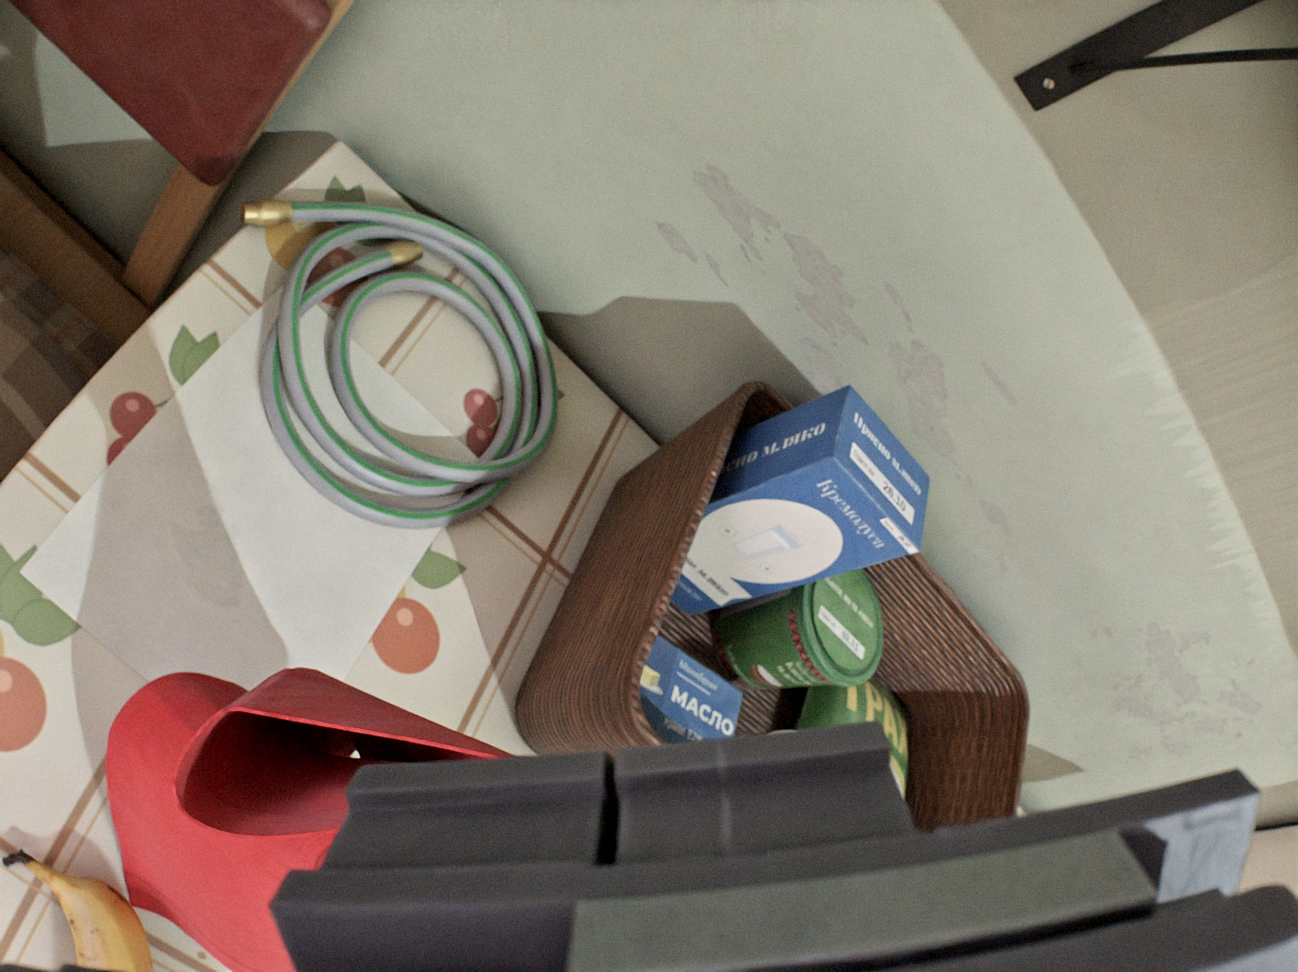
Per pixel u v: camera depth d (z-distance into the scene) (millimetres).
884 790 75
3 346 598
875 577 682
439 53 513
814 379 615
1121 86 392
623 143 525
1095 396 541
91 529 401
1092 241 464
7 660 356
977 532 671
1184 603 646
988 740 726
